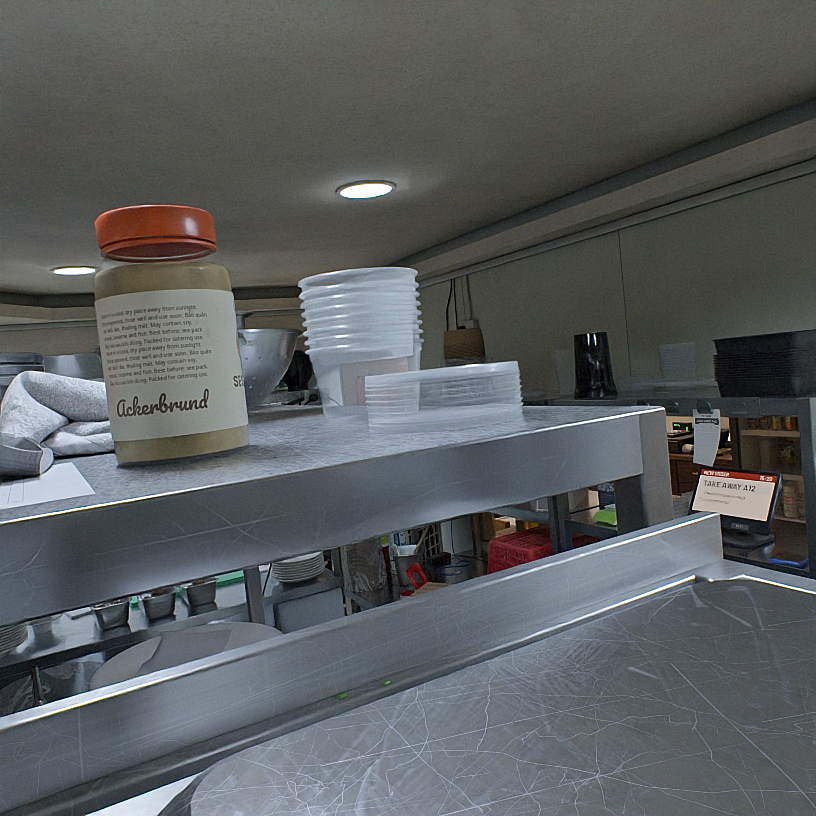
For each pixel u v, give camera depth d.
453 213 2.795
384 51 1.298
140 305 0.435
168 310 0.438
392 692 0.308
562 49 1.370
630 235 2.460
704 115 1.876
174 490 0.325
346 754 0.206
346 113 1.590
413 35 1.247
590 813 0.169
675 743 0.194
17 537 0.290
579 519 2.283
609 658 0.251
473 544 3.469
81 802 0.247
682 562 0.414
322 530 0.357
